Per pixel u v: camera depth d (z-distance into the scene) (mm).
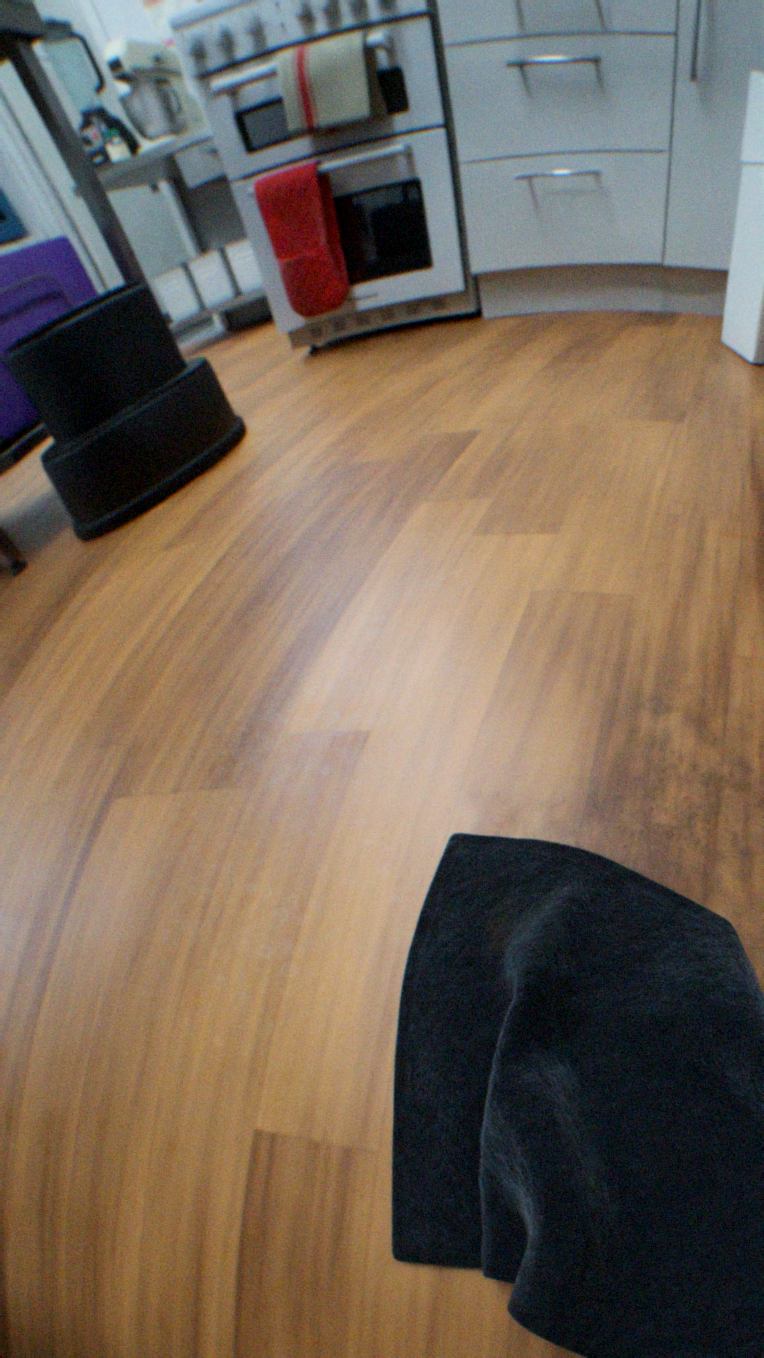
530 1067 344
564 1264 299
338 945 378
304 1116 345
